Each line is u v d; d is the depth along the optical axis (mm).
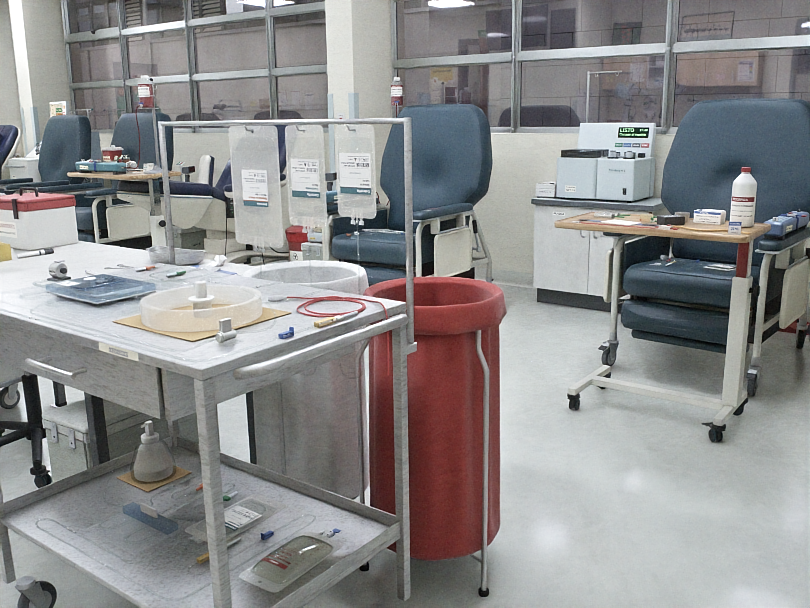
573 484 2651
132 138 6736
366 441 2354
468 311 1861
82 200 6742
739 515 2423
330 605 2009
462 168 4906
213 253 5956
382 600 2027
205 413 1262
